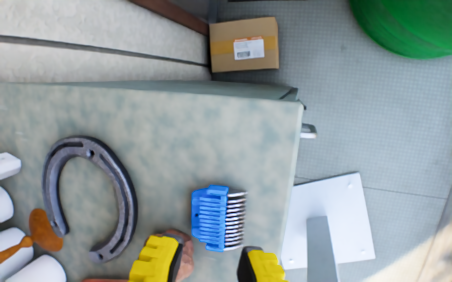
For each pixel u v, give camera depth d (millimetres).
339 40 970
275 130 177
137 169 220
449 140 925
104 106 215
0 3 294
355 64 973
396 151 1000
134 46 595
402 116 963
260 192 191
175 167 208
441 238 1015
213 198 190
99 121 221
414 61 903
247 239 204
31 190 276
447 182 961
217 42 988
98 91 214
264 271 128
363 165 1053
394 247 1090
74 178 248
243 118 182
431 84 902
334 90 1020
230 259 214
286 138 176
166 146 206
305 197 1150
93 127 224
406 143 980
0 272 253
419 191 1005
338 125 1048
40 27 359
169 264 123
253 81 1111
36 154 258
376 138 1013
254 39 944
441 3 445
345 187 1085
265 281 121
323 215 1144
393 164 1015
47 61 382
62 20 394
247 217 199
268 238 198
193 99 189
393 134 989
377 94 974
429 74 897
